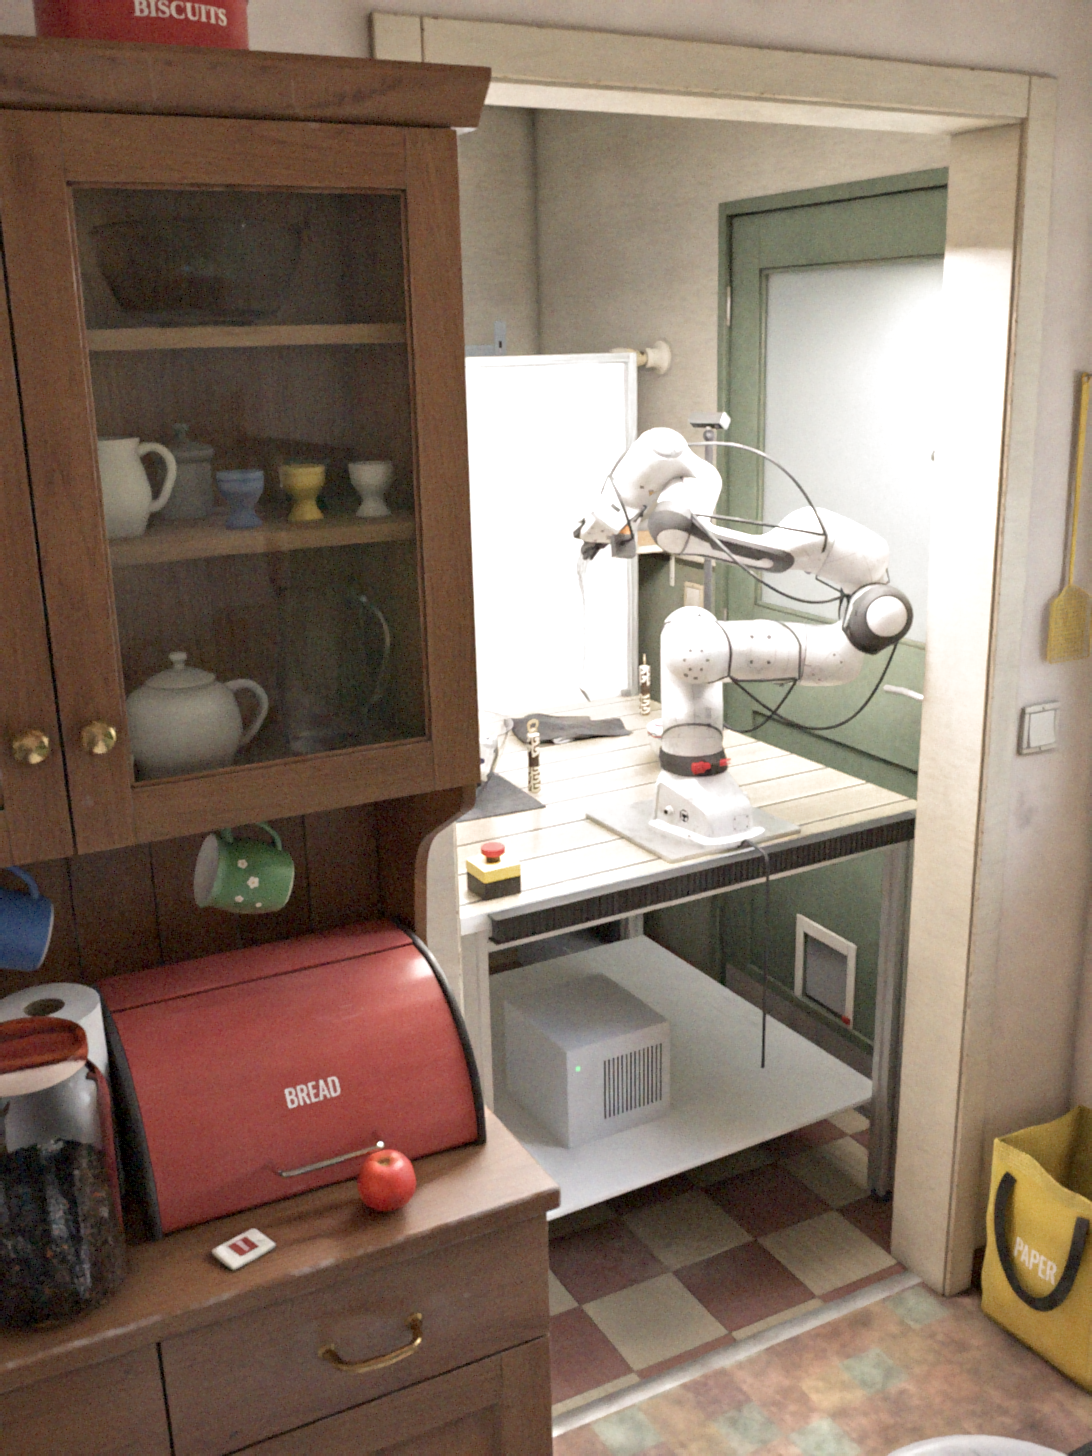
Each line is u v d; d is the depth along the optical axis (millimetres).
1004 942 2429
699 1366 2418
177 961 1687
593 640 2724
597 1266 2693
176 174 1195
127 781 1302
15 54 1096
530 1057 2758
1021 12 1971
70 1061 1248
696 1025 3147
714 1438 2259
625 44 1687
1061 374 2173
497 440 3150
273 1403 1391
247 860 1454
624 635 3448
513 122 3879
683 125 3267
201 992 1639
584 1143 2687
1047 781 2382
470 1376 1505
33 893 1379
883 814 2591
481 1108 1559
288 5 1505
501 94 1712
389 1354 1393
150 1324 1293
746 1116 2774
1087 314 2169
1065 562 2276
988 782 2296
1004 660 2246
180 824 1337
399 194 1296
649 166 3421
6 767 1247
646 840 2456
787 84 1806
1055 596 2284
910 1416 2294
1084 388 2187
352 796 1416
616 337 3681
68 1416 1286
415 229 1306
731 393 3280
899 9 1874
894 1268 2665
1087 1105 2587
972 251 2136
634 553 2506
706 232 3251
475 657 1444
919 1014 2523
